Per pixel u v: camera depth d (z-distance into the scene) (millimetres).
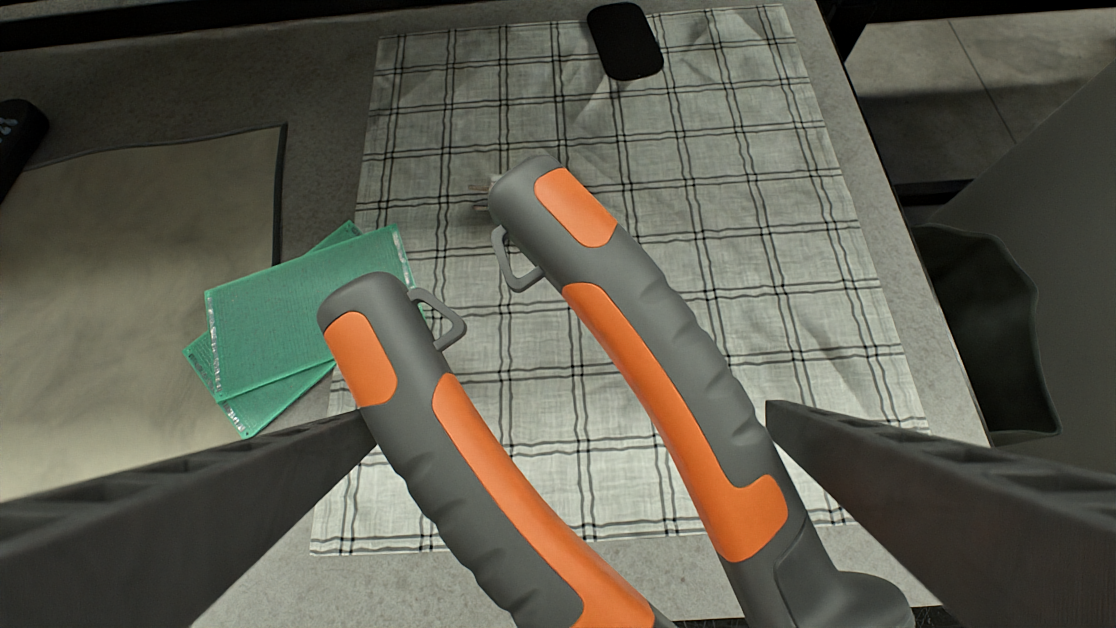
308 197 388
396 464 90
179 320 349
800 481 283
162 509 51
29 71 472
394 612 270
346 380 94
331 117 421
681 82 412
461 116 411
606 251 94
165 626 51
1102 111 683
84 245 381
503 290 344
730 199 362
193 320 348
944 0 700
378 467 301
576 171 381
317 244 369
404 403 89
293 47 460
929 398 298
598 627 83
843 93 398
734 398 90
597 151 387
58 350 345
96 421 322
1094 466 729
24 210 399
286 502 73
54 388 333
